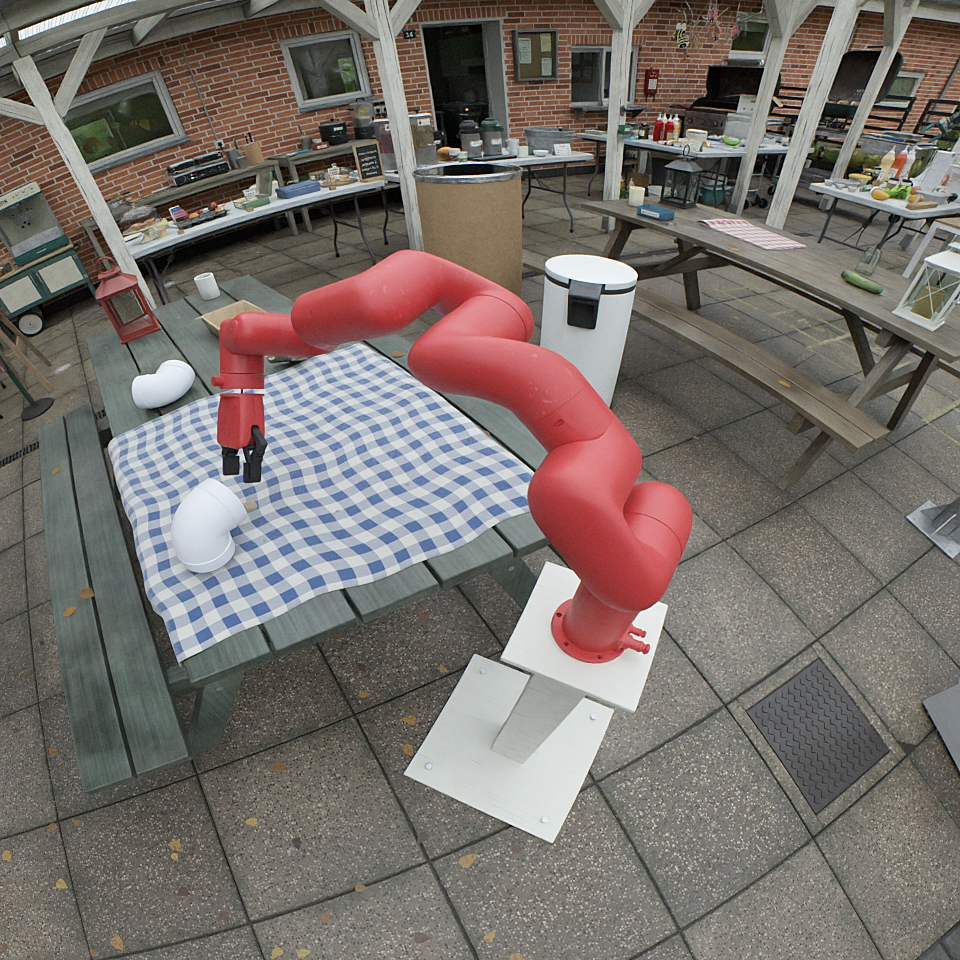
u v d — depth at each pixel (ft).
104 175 11.358
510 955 3.285
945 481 3.708
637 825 3.509
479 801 4.028
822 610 3.748
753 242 3.907
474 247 6.734
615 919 3.165
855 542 3.914
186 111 10.169
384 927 3.710
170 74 9.039
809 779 3.084
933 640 3.049
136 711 3.793
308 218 12.964
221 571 3.001
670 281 7.649
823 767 3.069
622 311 4.484
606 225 9.289
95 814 4.954
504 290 1.454
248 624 2.748
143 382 3.992
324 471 3.234
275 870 4.220
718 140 8.023
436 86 17.818
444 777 4.230
